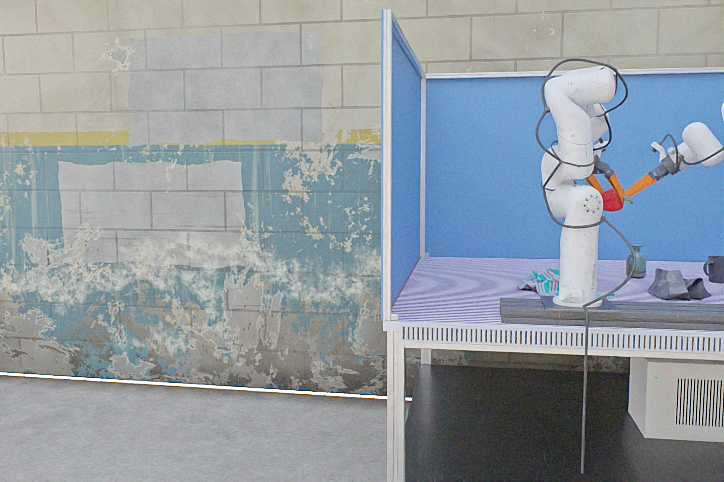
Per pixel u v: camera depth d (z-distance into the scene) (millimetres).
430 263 2892
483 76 2970
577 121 1739
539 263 2885
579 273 1784
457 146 3038
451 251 3090
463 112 3019
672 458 2107
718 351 1683
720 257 2449
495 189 3031
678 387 2231
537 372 2978
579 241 1775
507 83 2976
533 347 1792
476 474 2001
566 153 1765
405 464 2069
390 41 1760
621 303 1857
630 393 2474
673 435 2250
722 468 2037
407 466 2055
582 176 1767
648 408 2254
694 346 1690
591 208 1759
